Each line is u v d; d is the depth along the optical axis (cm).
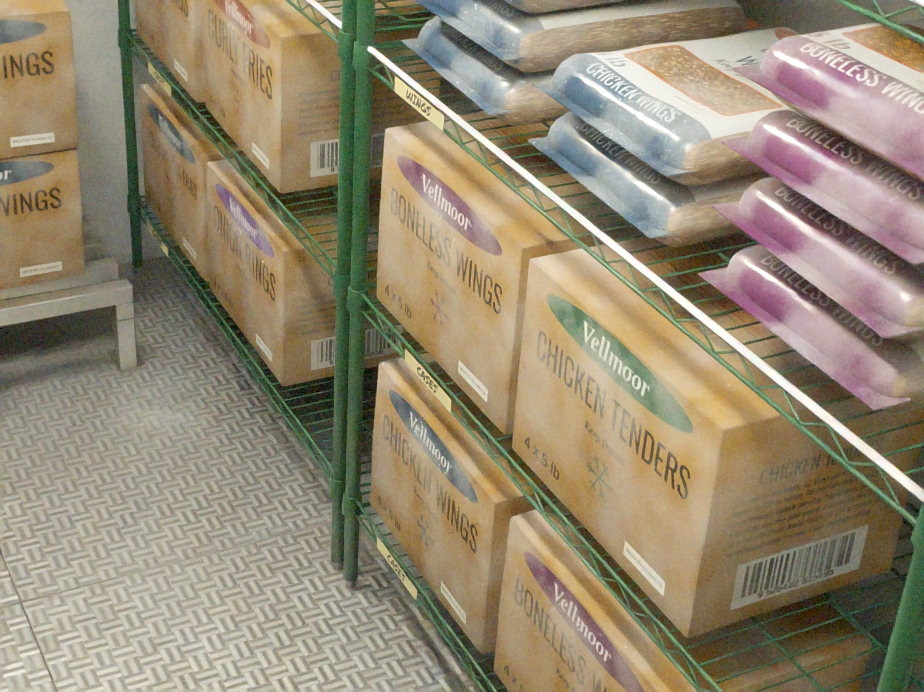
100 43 339.2
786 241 147.4
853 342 142.9
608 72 175.3
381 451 249.4
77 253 317.3
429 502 234.8
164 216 339.6
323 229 282.2
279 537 281.5
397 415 240.1
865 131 134.4
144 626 258.6
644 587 180.5
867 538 181.5
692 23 199.0
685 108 166.8
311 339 286.0
